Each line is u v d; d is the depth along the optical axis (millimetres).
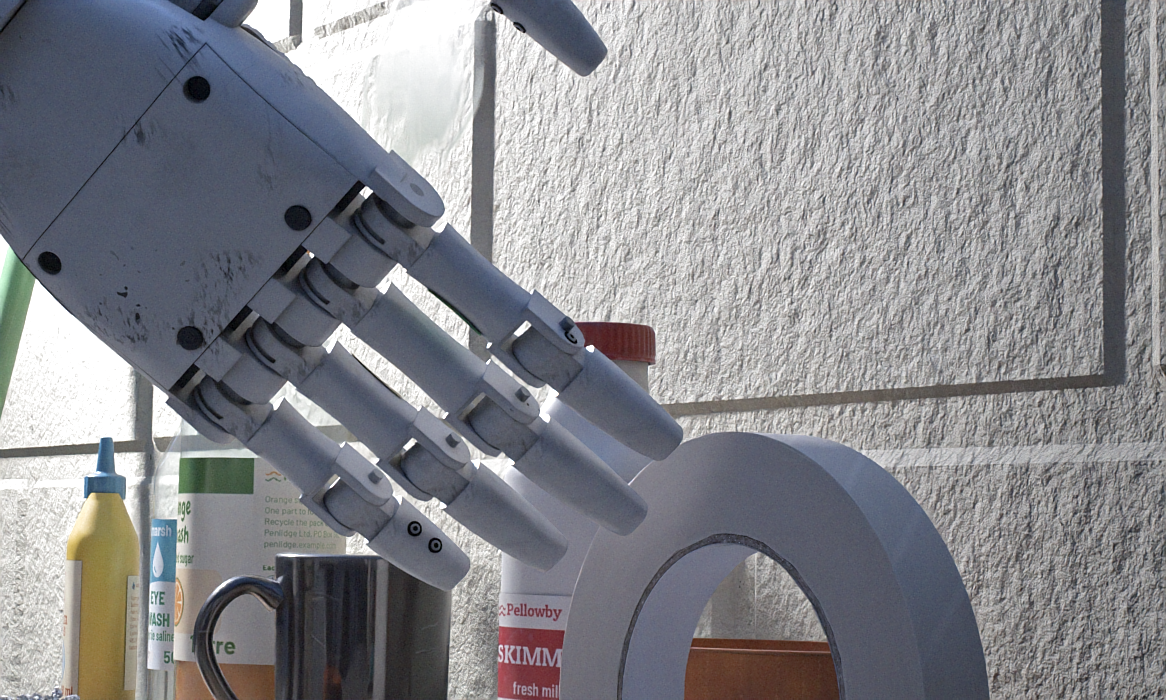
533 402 613
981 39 986
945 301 995
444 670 1188
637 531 642
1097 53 928
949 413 993
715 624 1116
